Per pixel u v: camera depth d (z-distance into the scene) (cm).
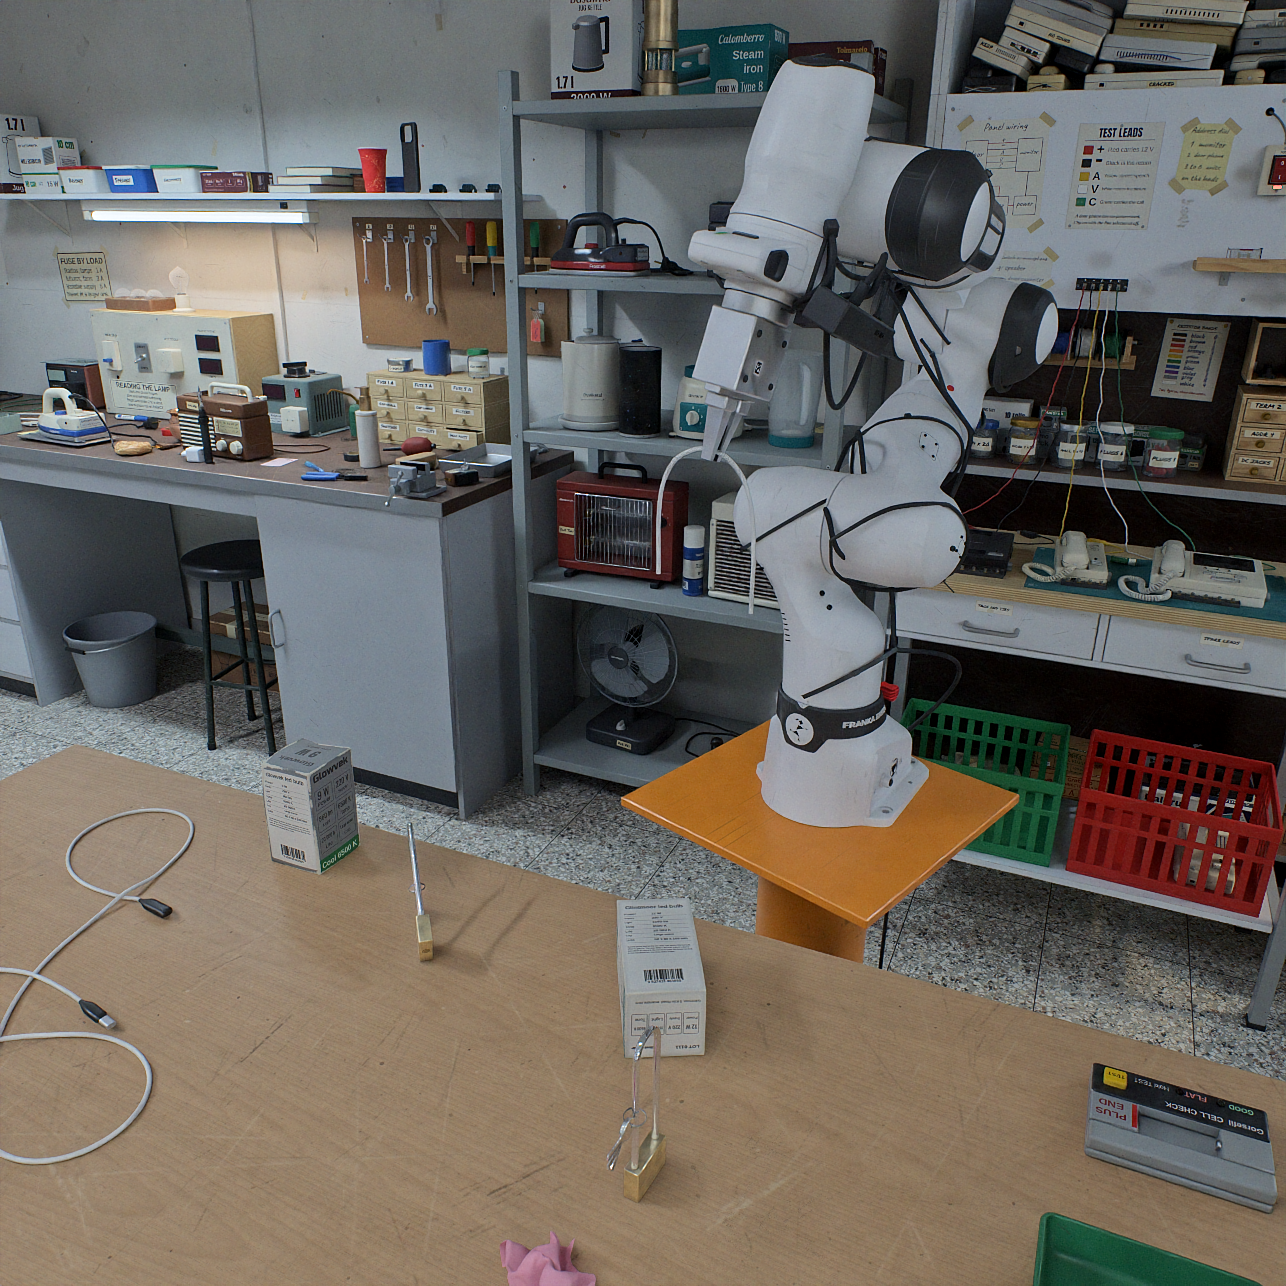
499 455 292.7
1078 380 243.0
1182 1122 76.4
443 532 252.0
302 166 283.5
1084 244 212.5
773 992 91.0
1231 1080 82.1
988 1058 84.1
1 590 330.6
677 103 214.8
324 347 328.8
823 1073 82.4
